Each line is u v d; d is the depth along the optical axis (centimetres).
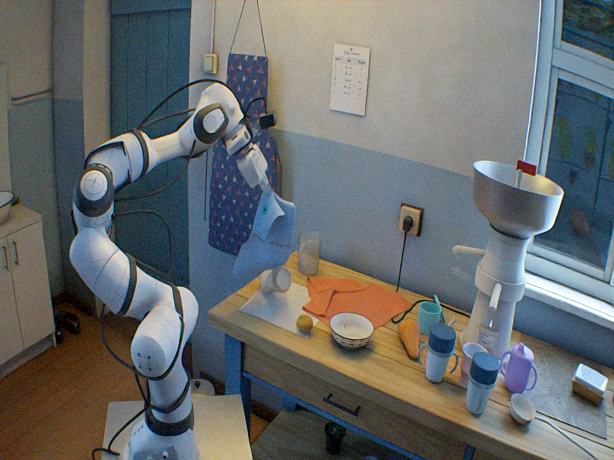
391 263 181.2
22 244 231.7
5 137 240.4
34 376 245.4
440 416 120.3
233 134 135.6
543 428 116.7
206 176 209.1
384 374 133.5
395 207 173.8
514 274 130.8
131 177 119.4
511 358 127.6
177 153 137.0
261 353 153.8
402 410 125.9
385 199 175.0
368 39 159.8
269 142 187.2
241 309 156.2
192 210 227.5
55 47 253.0
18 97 237.2
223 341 241.8
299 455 189.8
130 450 119.8
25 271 237.3
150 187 268.4
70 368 256.2
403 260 178.2
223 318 151.4
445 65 148.6
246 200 200.5
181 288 119.5
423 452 132.0
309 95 178.5
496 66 139.6
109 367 261.8
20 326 241.0
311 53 172.7
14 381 238.8
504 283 130.7
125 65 252.6
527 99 137.3
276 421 205.4
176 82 236.5
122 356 271.8
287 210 148.0
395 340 148.6
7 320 231.6
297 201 195.3
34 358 258.8
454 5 140.3
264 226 144.9
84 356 267.2
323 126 179.4
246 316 153.2
